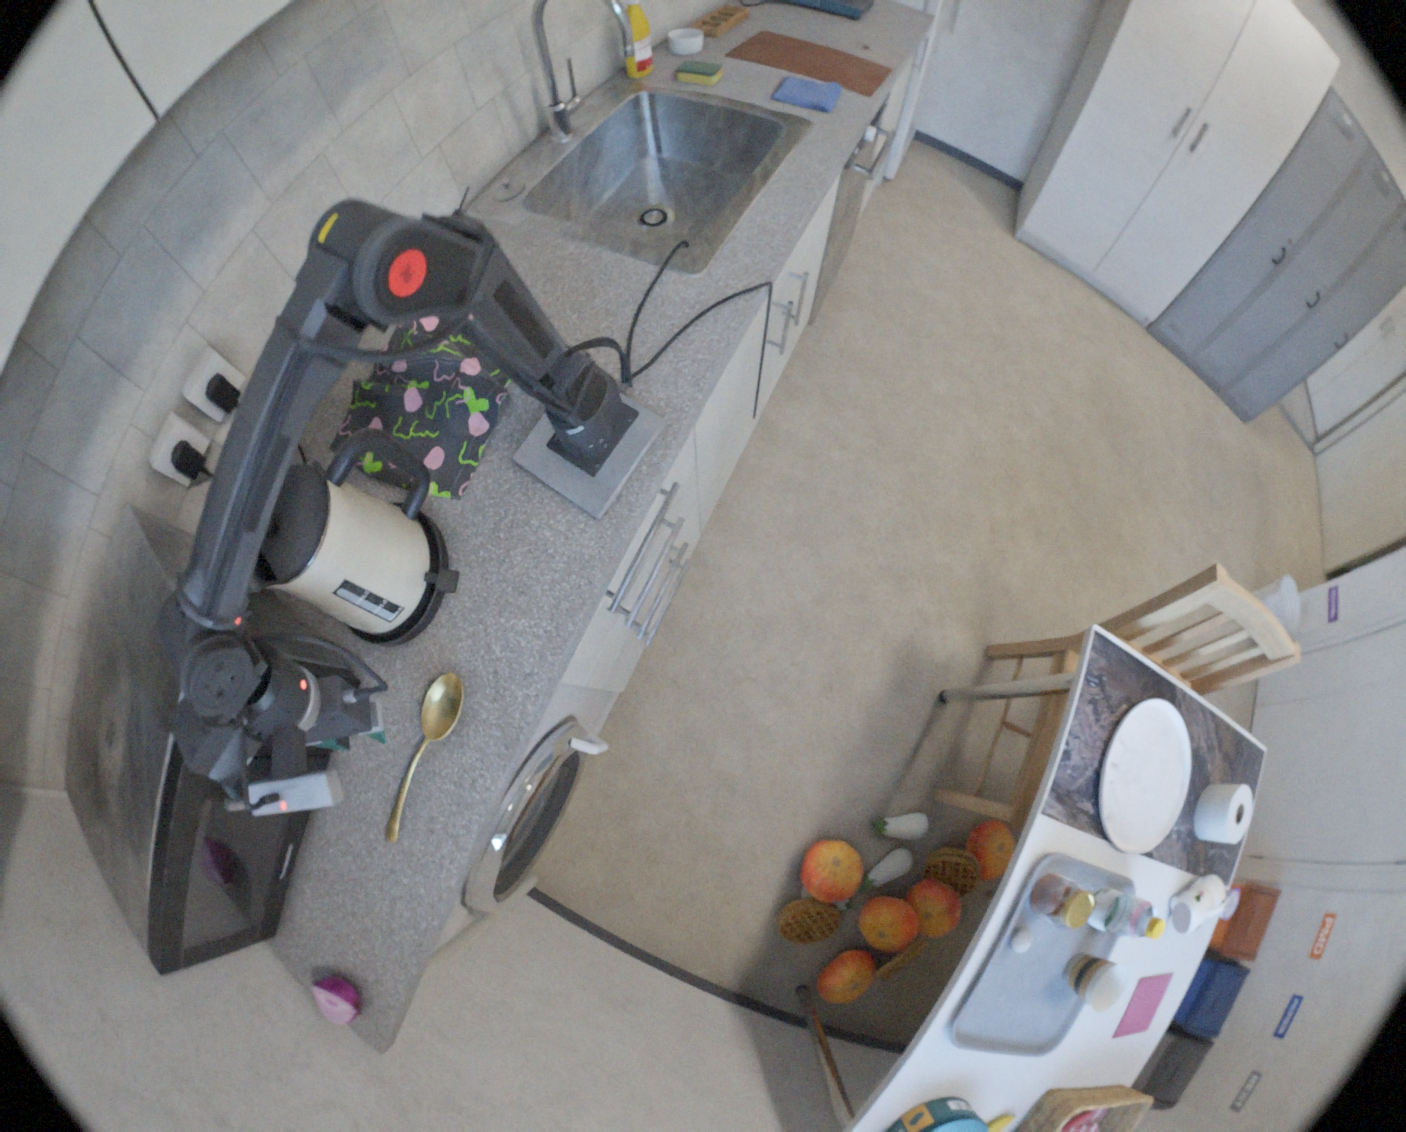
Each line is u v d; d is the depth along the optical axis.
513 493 0.639
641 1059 0.752
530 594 0.603
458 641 0.590
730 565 1.543
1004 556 1.523
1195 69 0.624
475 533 0.626
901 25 1.057
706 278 0.722
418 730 0.562
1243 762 0.613
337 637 0.594
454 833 0.528
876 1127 0.499
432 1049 0.515
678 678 1.461
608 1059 0.712
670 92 0.887
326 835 0.521
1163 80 0.778
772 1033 1.030
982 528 1.550
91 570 0.348
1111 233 1.524
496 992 0.761
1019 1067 0.505
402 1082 0.409
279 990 0.410
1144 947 0.541
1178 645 1.400
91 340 0.261
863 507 1.579
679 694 1.449
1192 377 1.726
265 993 0.383
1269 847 0.858
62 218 0.082
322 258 0.215
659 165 1.040
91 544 0.342
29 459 0.207
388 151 0.579
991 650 1.419
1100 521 1.543
